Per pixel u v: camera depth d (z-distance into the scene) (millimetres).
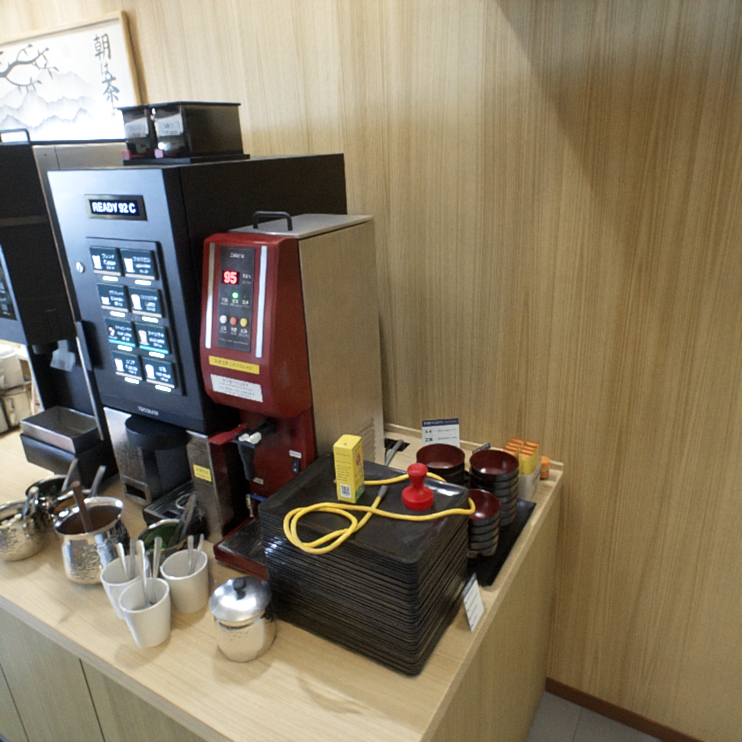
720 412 1365
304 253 1121
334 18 1527
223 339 1137
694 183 1240
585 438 1559
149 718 1141
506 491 1291
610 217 1346
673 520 1510
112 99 2021
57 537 1367
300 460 1250
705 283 1292
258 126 1764
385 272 1706
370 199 1651
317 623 1092
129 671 1058
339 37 1538
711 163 1213
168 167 1070
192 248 1145
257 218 1289
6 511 1404
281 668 1050
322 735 928
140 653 1095
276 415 1138
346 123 1611
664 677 1679
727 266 1260
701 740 1684
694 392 1380
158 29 1836
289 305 1105
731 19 1120
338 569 1009
